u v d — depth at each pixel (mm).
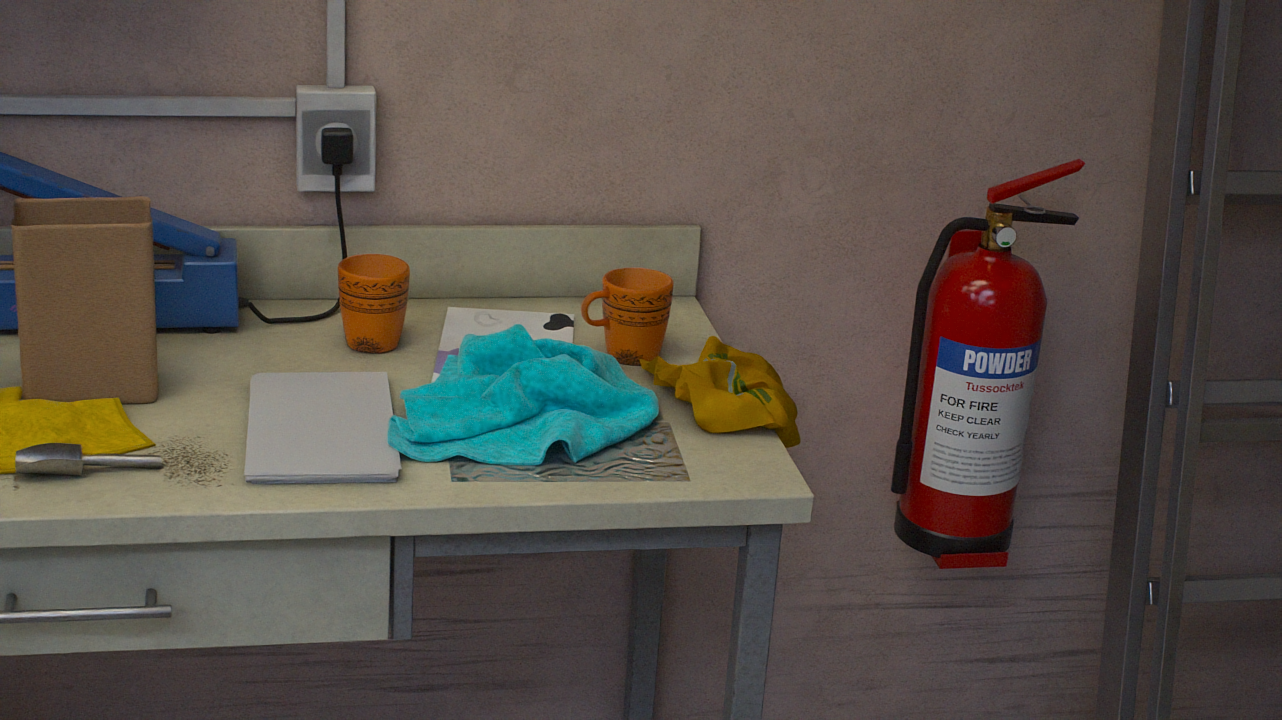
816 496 2635
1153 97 2482
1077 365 2624
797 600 2698
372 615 1974
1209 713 2913
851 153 2439
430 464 1985
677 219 2434
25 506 1851
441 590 2591
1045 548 2737
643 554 2555
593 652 2673
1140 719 2894
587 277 2424
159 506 1868
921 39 2394
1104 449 2687
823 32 2368
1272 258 2611
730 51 2357
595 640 2666
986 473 2467
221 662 2575
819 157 2434
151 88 2250
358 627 1977
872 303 2531
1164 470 2719
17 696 2542
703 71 2361
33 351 2020
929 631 2760
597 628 2659
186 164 2294
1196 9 2329
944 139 2454
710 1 2327
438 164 2349
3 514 1834
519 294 2417
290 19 2246
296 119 2277
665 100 2367
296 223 2347
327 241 2345
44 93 2230
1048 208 2520
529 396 2079
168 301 2228
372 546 1942
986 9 2393
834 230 2478
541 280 2415
